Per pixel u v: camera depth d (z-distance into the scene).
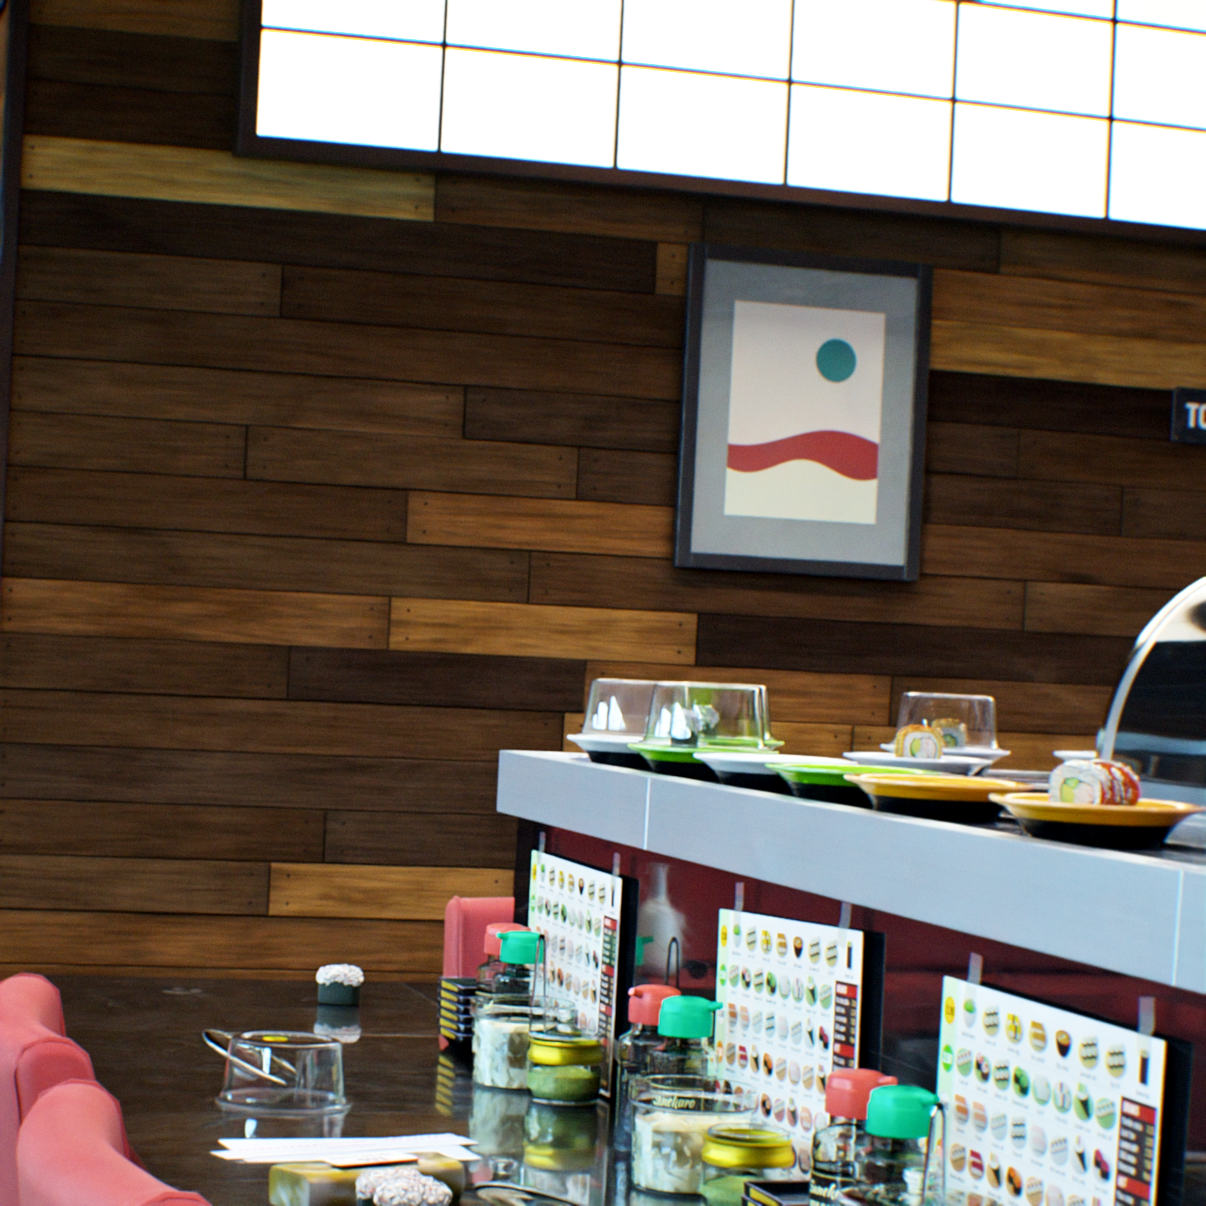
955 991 1.968
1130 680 2.617
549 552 5.274
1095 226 5.413
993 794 1.952
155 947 5.128
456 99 5.121
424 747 5.230
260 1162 2.341
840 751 5.426
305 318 5.131
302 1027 3.195
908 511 5.402
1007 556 5.486
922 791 2.132
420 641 5.216
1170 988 1.683
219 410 5.105
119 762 5.095
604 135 5.191
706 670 5.352
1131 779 1.939
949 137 5.341
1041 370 5.481
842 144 5.304
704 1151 2.217
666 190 5.211
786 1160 2.201
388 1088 2.777
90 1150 1.768
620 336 5.275
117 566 5.076
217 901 5.147
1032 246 5.470
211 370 5.097
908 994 2.075
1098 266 5.506
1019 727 5.510
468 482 5.218
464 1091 2.781
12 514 5.024
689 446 5.289
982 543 5.472
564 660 5.283
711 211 5.309
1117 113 5.437
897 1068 2.089
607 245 5.261
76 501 5.050
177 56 5.051
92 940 5.100
